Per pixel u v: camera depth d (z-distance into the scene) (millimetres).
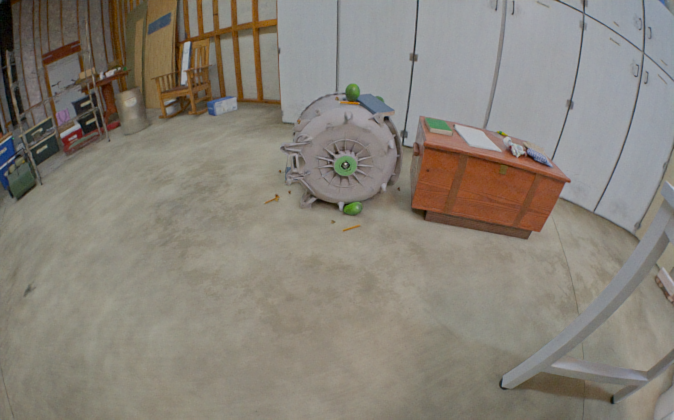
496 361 640
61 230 1108
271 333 767
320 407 580
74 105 2650
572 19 721
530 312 768
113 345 636
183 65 2784
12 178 1332
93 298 774
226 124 2500
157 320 757
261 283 929
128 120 2479
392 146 1023
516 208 1000
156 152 2000
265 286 919
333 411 570
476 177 984
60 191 1536
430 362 675
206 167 1693
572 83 990
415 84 1645
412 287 916
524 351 644
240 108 3050
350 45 1686
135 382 554
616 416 258
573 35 789
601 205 1233
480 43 1231
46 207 1329
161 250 1040
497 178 952
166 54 3149
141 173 1676
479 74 1364
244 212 1275
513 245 1078
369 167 1128
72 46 3011
